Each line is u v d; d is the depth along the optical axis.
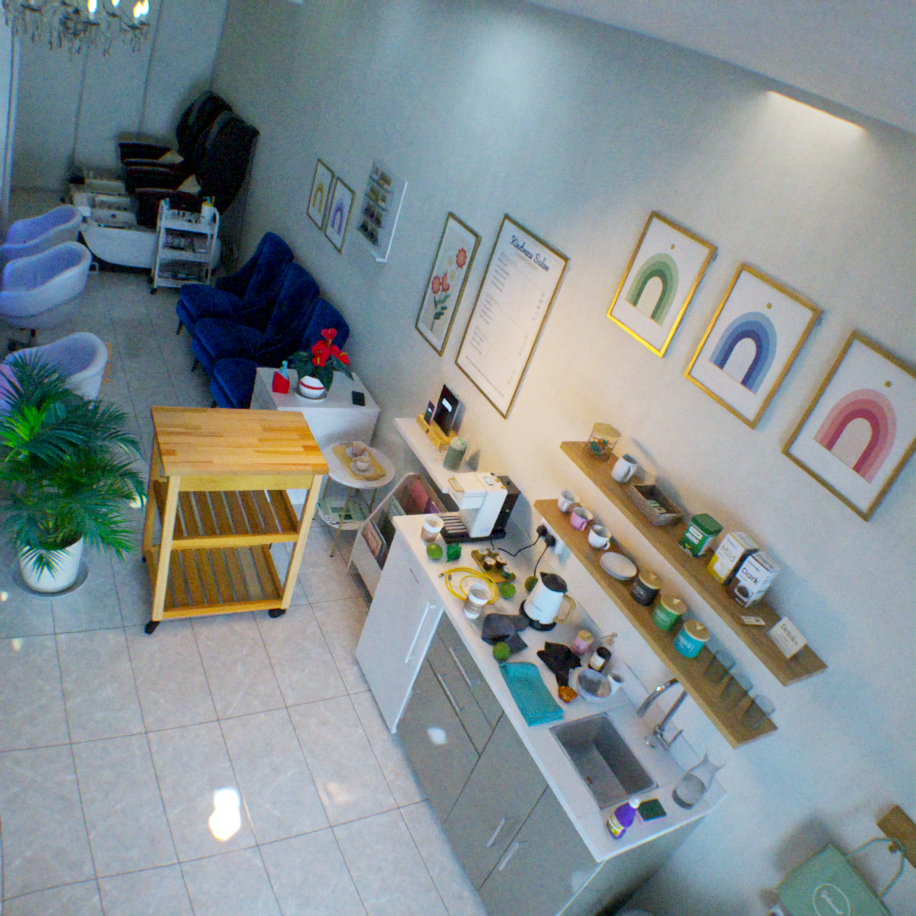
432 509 3.785
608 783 2.565
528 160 3.207
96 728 2.940
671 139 2.527
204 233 6.627
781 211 2.175
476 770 2.751
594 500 2.897
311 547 4.275
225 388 4.719
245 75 6.765
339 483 4.594
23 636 3.178
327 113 5.086
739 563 2.223
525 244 3.218
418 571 3.087
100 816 2.635
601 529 2.755
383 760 3.254
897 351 1.889
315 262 5.310
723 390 2.363
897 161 1.843
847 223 1.992
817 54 1.193
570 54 2.951
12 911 2.253
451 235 3.728
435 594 2.933
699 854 2.467
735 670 2.356
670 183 2.540
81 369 4.002
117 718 3.013
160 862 2.570
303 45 5.488
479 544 3.253
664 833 2.311
